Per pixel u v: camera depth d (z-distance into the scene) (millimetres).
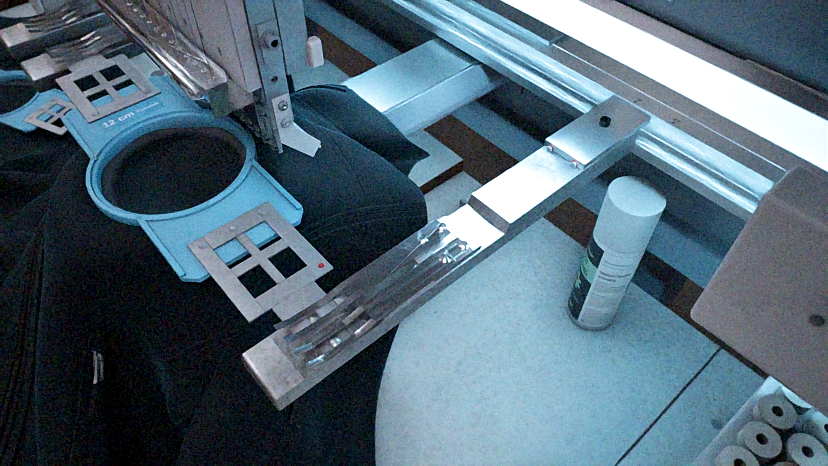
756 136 429
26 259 492
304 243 377
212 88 352
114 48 527
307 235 444
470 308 655
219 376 425
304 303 347
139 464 476
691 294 1663
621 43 323
